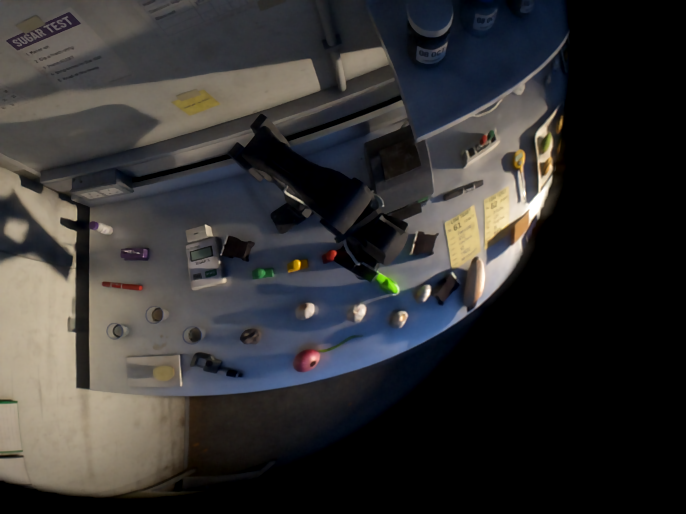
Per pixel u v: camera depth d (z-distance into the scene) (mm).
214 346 863
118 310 1067
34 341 942
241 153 672
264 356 776
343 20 648
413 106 484
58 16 637
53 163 1100
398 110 866
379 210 472
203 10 630
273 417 1139
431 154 815
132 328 1010
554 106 523
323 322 751
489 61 423
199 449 1163
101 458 808
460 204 687
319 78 791
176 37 681
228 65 747
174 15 639
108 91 809
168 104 852
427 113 464
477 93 419
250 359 790
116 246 1199
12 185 1149
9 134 960
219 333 881
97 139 978
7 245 1035
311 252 883
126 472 817
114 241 1213
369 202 479
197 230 1049
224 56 725
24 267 1052
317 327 752
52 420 801
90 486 626
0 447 566
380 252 439
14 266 1022
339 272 809
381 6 591
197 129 946
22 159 1082
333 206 484
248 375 761
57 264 1173
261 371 751
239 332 855
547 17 341
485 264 522
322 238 887
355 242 512
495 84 401
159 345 939
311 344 730
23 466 546
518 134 631
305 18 645
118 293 1101
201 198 1144
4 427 639
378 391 904
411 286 661
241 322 871
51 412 821
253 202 1052
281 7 625
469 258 579
